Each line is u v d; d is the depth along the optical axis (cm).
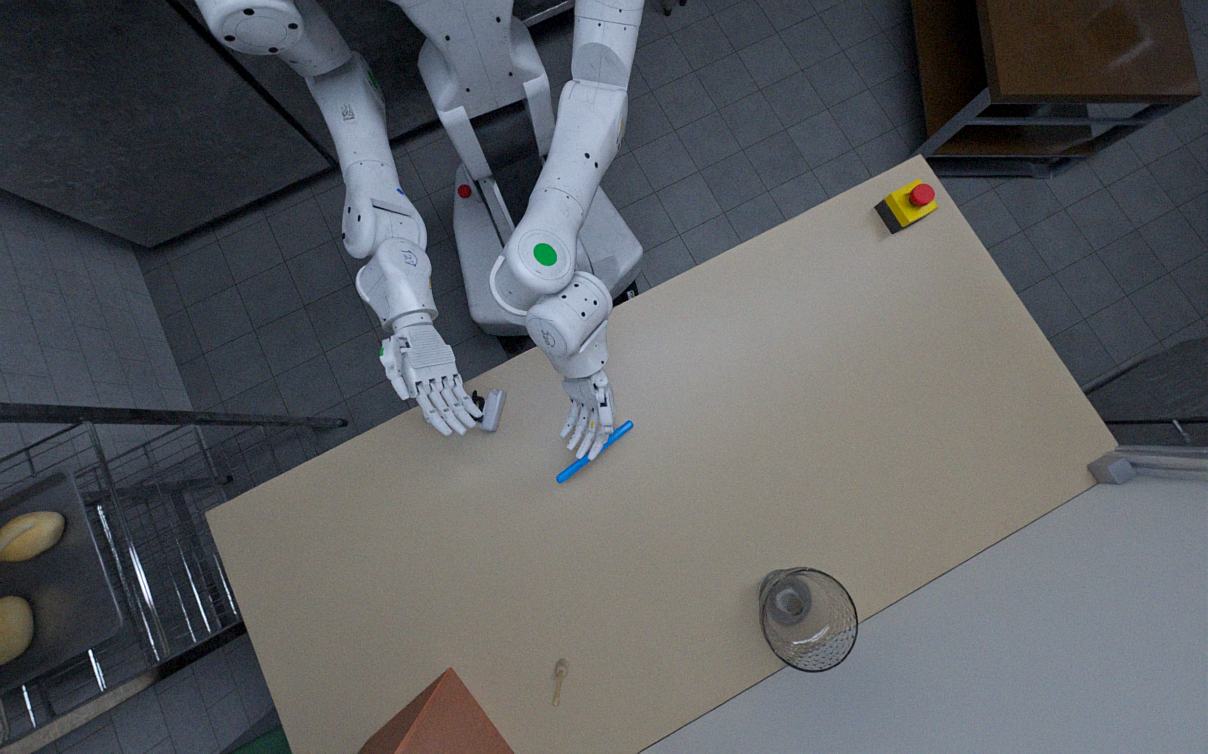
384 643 76.8
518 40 70.8
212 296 165.8
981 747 49.3
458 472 81.2
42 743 55.1
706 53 182.1
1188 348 141.3
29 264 129.9
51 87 103.0
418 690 75.7
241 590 78.1
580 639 77.0
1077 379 162.0
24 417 69.8
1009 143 158.4
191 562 132.5
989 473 81.5
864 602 78.1
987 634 62.7
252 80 126.1
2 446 104.2
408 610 77.6
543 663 76.4
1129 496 74.4
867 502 80.6
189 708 114.2
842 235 88.5
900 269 87.4
